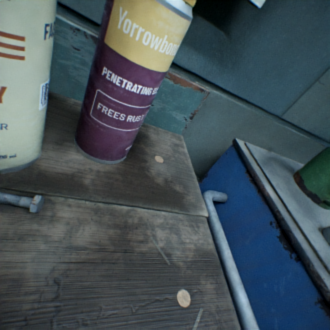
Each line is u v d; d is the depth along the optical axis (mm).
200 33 268
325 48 311
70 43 242
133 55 154
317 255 230
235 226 328
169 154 307
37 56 125
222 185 378
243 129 404
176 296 167
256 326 218
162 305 158
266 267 267
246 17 264
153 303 156
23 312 120
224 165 385
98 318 134
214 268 204
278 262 255
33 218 156
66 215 170
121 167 240
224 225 351
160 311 154
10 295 122
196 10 250
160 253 187
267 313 253
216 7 251
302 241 238
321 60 324
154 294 160
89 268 151
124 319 140
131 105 184
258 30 277
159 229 205
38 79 135
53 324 122
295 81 343
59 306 129
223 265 263
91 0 228
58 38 236
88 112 194
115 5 140
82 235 165
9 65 116
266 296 259
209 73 309
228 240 335
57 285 135
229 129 398
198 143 412
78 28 233
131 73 163
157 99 312
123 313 142
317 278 212
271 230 272
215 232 291
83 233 166
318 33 294
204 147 423
